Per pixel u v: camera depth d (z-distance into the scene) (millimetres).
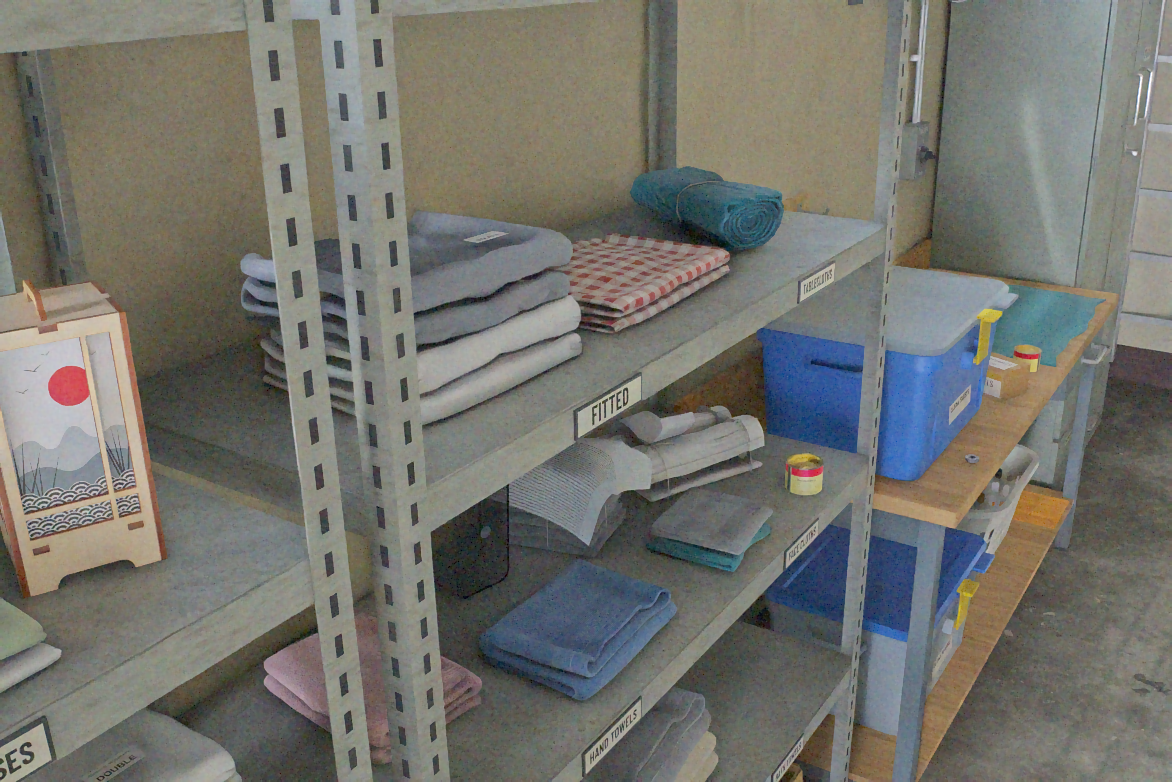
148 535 852
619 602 1524
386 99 842
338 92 832
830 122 2799
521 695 1402
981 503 3446
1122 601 3328
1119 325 4935
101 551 835
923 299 2324
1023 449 3341
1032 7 3263
